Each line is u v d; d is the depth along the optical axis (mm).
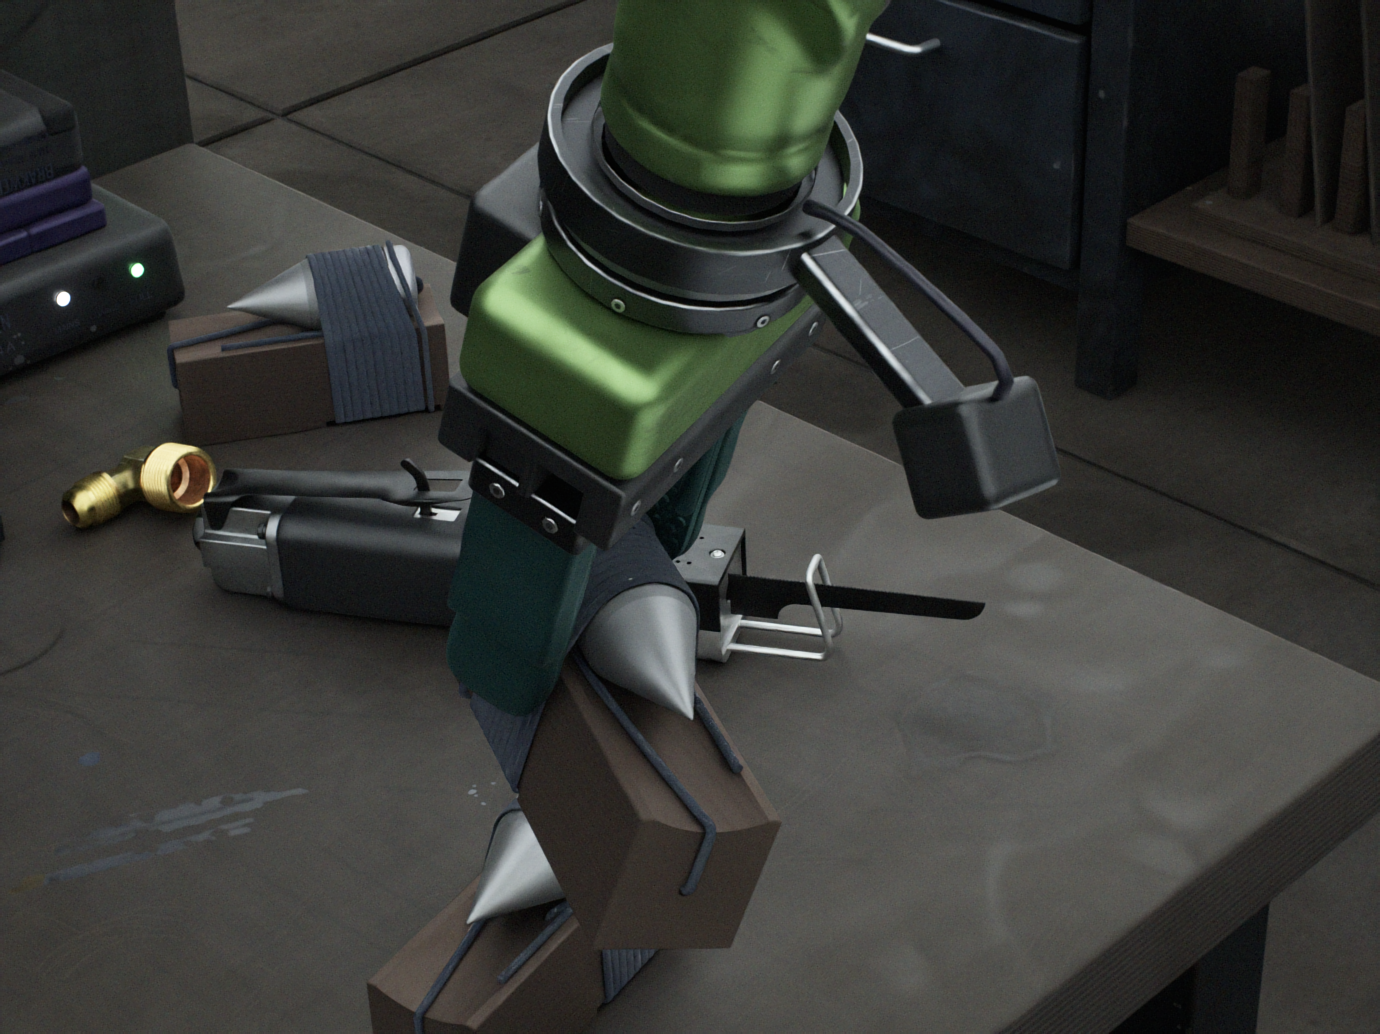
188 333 1095
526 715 673
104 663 961
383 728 921
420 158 3438
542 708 666
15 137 1117
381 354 1088
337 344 1081
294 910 840
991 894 833
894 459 2747
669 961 813
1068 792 875
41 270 1133
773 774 890
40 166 1131
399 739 915
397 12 3883
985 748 898
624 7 538
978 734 904
